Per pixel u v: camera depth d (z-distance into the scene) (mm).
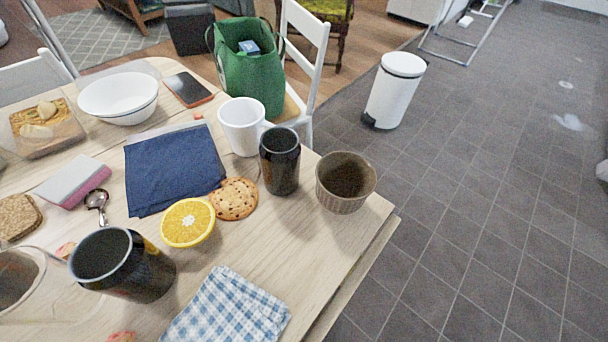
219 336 278
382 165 1455
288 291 330
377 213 410
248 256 356
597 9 3307
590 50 2590
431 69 2188
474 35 2694
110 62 2019
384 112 1536
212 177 421
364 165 375
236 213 391
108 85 523
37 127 441
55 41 929
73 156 456
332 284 338
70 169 404
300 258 358
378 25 2744
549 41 2686
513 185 1406
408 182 1386
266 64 760
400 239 1170
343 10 1740
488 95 1971
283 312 307
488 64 2295
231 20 905
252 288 315
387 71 1361
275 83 835
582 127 1768
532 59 2399
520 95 1992
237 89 811
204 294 307
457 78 2112
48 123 480
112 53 2097
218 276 315
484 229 1223
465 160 1512
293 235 379
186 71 635
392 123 1601
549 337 947
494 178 1432
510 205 1319
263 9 2358
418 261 1108
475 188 1380
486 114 1813
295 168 366
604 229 1254
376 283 1041
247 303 298
